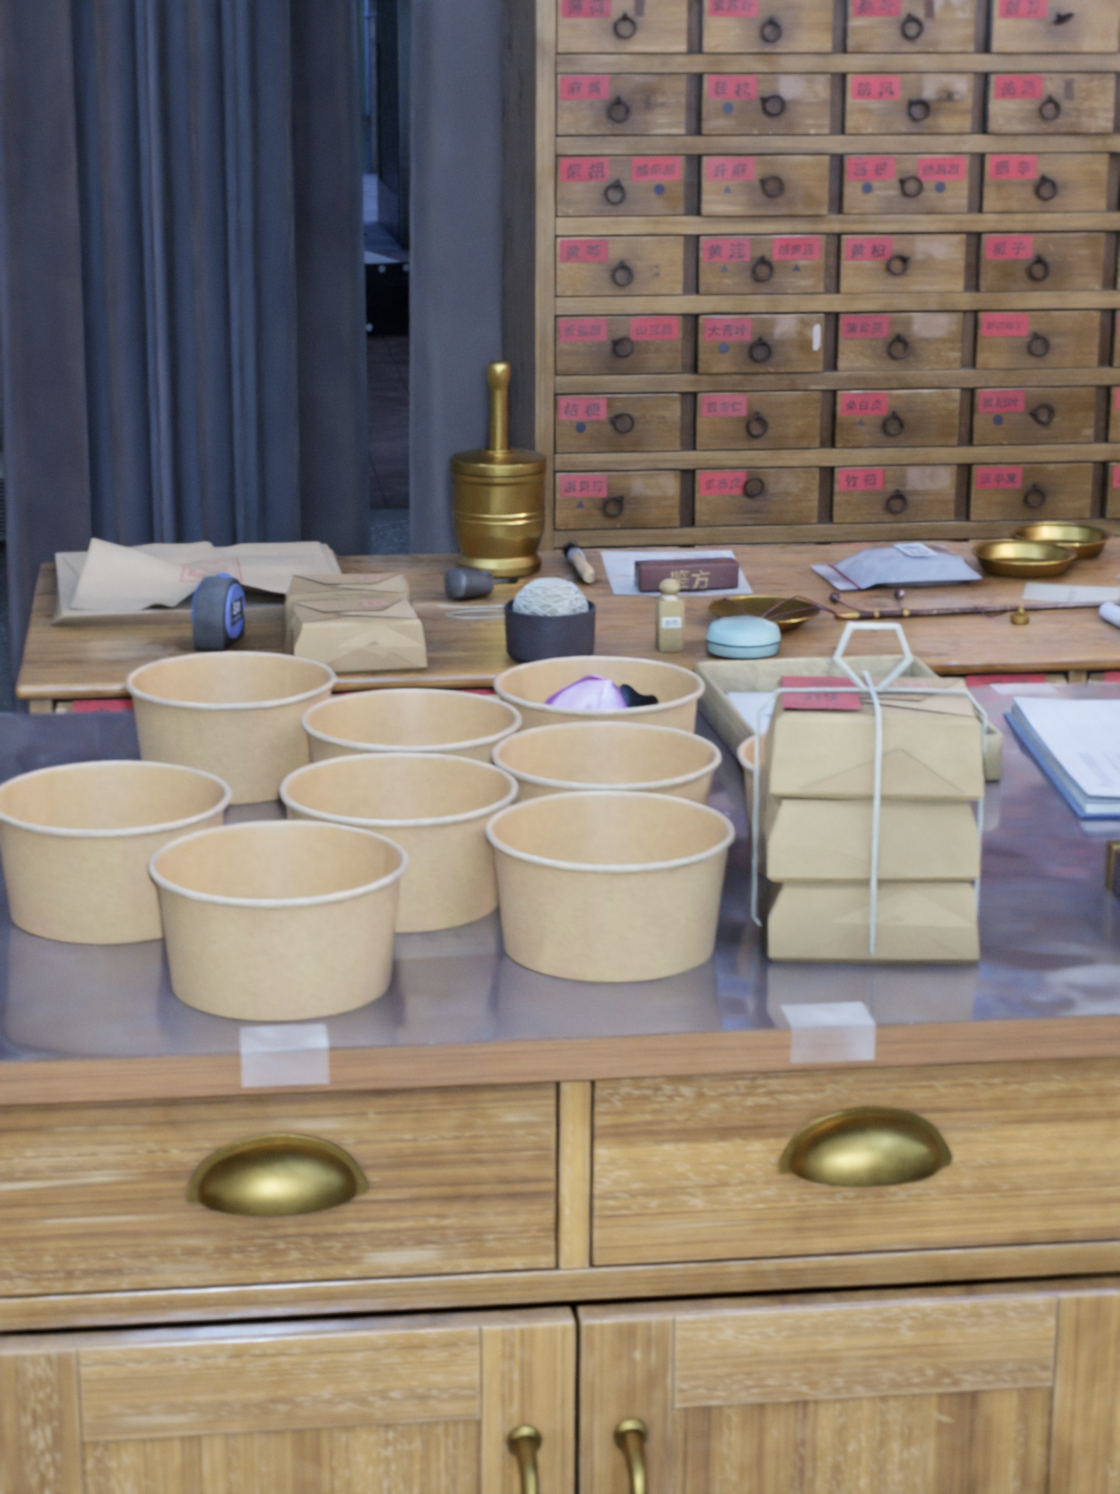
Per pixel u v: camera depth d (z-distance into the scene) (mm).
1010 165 4074
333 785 1923
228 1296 1715
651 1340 1732
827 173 4035
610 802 1856
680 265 4056
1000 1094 1742
